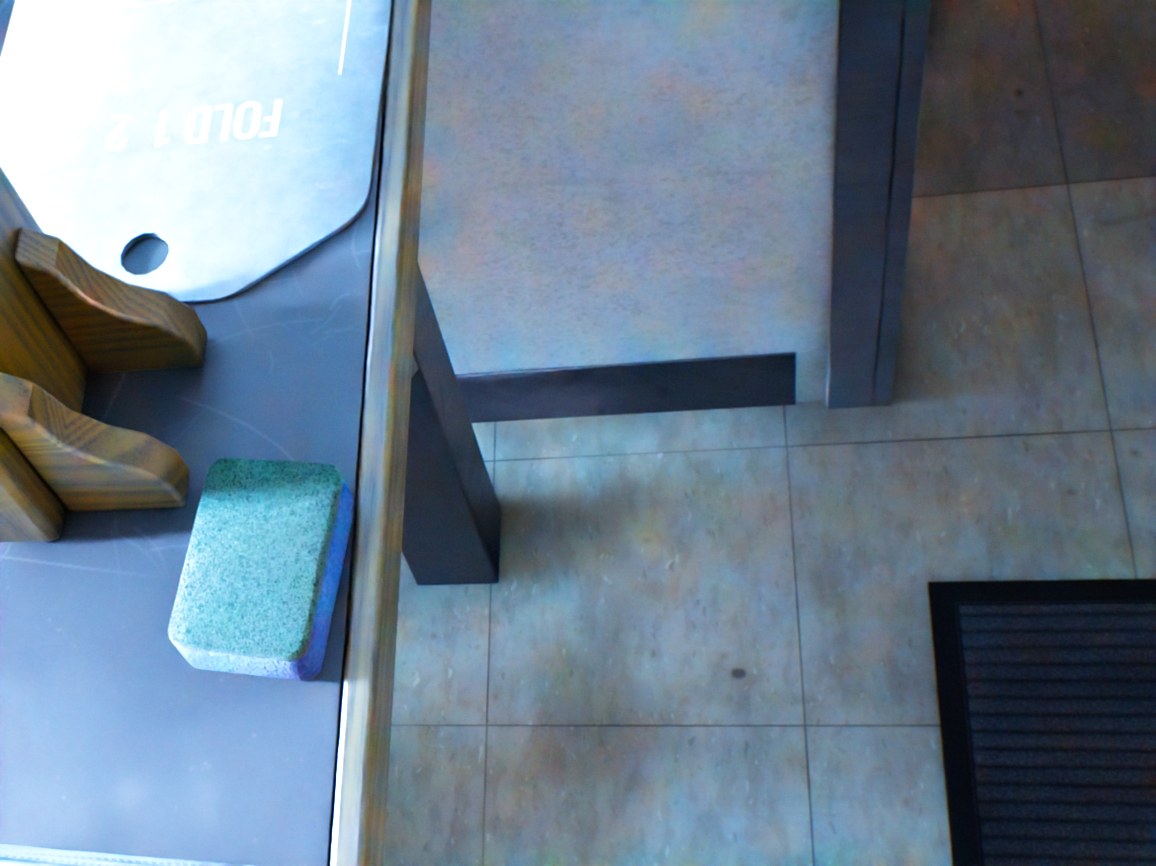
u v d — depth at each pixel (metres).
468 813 1.602
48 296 0.777
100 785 0.728
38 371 0.776
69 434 0.744
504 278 1.565
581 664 1.639
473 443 1.591
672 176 1.403
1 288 0.741
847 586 1.592
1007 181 1.749
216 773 0.713
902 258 1.448
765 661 1.582
